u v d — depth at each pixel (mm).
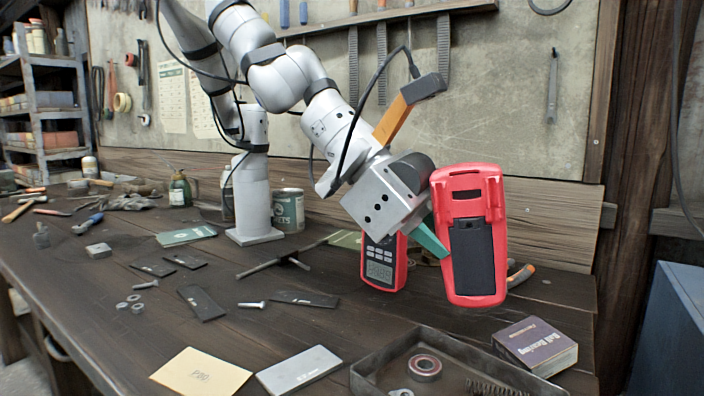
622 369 723
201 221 1102
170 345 484
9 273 718
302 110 1034
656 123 604
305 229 1022
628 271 670
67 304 582
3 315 1599
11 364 1643
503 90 718
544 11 616
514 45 688
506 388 372
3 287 1589
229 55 701
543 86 672
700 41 647
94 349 465
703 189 685
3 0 3284
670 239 720
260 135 869
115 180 1781
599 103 614
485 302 428
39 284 654
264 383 406
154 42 1435
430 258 783
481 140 765
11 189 1497
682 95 611
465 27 736
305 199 1084
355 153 394
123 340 489
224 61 658
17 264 749
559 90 657
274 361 458
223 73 709
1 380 1539
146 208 1258
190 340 498
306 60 471
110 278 691
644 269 670
